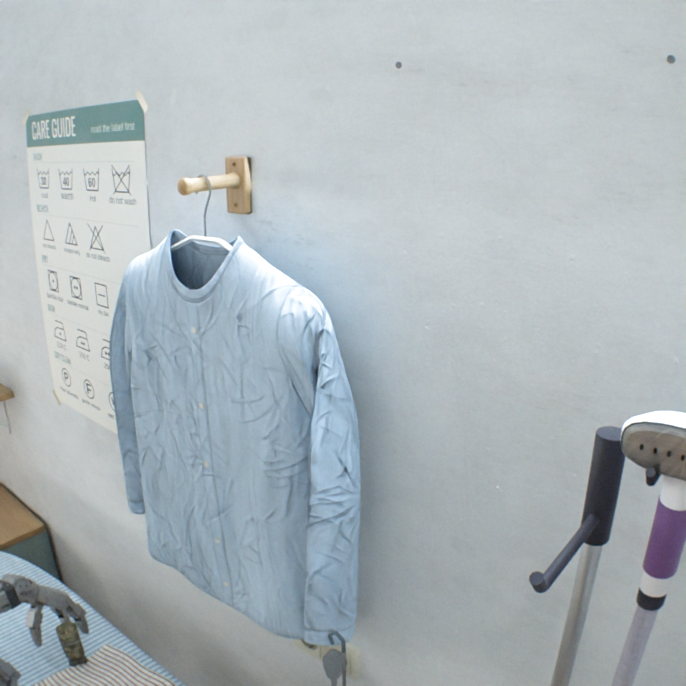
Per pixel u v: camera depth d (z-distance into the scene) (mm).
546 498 774
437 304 808
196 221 1060
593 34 599
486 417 803
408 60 742
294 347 831
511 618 853
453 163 743
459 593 902
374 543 986
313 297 832
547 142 665
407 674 1019
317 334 825
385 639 1030
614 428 582
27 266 1532
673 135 578
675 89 563
